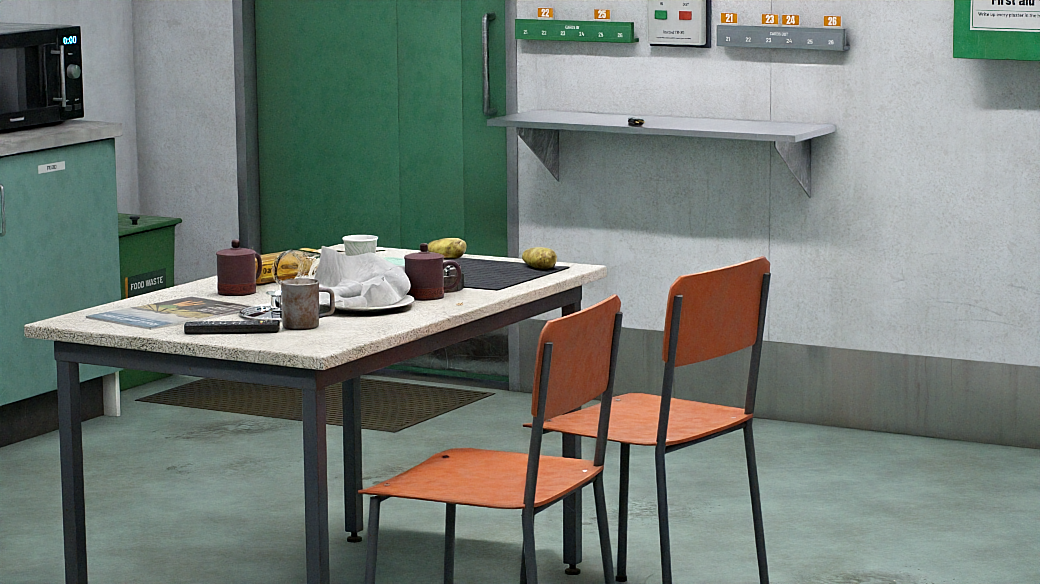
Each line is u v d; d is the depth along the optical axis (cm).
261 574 615.5
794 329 764.7
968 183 731.0
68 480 542.9
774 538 643.0
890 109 739.0
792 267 761.8
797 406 767.8
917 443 741.5
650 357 789.5
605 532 531.7
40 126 760.8
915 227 740.9
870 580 606.2
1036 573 610.8
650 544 638.6
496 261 608.9
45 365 749.9
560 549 634.8
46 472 716.4
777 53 753.5
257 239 861.3
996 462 718.4
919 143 736.3
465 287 575.3
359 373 521.0
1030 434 733.4
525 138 774.6
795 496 683.5
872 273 749.7
